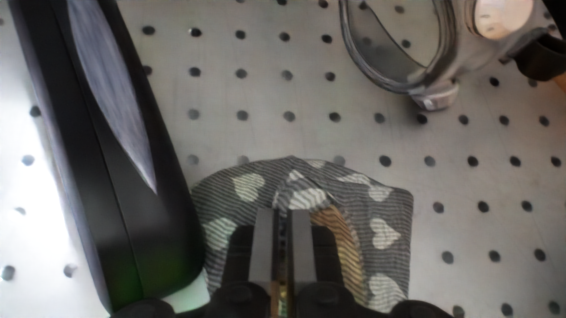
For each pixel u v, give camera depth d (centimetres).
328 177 21.9
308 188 14.4
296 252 10.9
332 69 24.9
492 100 25.7
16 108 21.4
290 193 14.8
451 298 21.0
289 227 12.0
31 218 19.6
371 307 18.4
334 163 22.6
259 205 19.9
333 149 23.0
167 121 22.3
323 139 23.2
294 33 25.4
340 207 13.3
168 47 23.9
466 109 25.2
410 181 23.0
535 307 21.5
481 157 24.2
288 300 10.1
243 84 23.7
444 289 21.1
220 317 8.6
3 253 18.9
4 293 18.4
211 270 18.3
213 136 22.3
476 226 22.6
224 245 18.6
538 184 24.0
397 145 23.7
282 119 23.3
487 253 22.1
